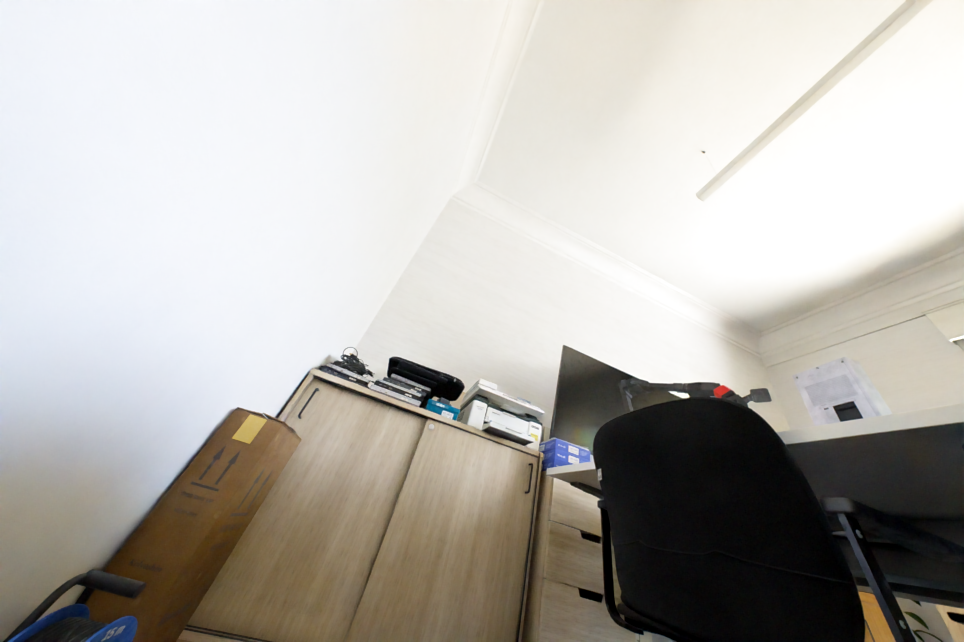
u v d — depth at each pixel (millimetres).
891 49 1836
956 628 1819
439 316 2286
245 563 922
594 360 2056
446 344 2180
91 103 309
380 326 2052
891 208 2482
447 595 1051
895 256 2768
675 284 3591
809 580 420
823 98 2070
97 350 418
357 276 1353
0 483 375
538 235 3343
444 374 1508
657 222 3040
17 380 347
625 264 3500
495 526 1223
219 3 381
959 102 1941
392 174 1228
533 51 2229
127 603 581
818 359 3342
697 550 531
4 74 252
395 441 1264
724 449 540
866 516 414
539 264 3121
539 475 1398
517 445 1430
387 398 1310
